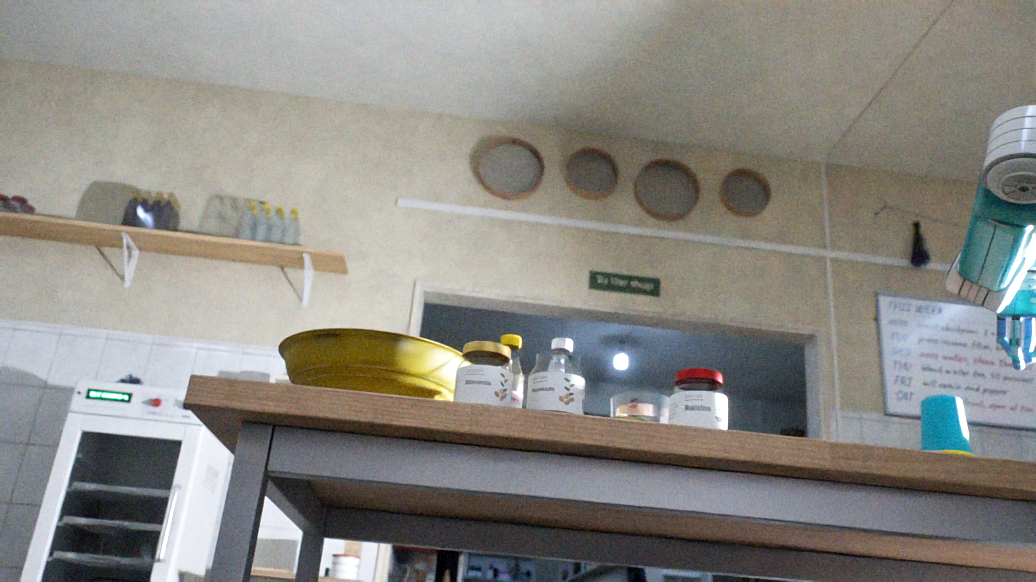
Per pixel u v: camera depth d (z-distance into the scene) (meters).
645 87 4.240
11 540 3.580
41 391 3.816
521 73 4.213
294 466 1.079
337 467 1.084
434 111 4.565
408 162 4.442
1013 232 1.141
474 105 4.487
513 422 1.074
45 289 3.988
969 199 4.742
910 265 4.529
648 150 4.630
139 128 4.345
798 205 4.606
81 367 3.874
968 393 4.300
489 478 1.100
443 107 4.525
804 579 1.754
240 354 3.976
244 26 4.047
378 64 4.233
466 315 7.265
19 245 4.052
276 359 3.986
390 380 1.269
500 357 1.234
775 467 1.105
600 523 1.648
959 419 1.391
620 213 4.469
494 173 4.474
